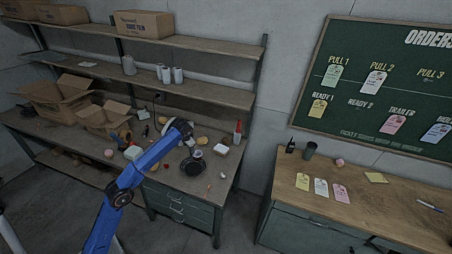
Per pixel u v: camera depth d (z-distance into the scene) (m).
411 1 0.938
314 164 1.523
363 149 1.453
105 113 1.811
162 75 1.482
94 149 1.555
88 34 1.801
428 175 1.385
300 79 1.334
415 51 1.018
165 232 1.841
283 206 1.302
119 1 1.499
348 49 1.119
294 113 1.461
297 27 1.169
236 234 1.861
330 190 1.325
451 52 0.971
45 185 2.190
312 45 1.194
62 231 1.798
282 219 1.381
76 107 1.795
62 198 2.071
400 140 1.297
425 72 1.051
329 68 1.199
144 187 1.530
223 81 1.561
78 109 1.820
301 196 1.273
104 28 1.494
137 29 1.272
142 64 1.768
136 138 1.695
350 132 1.392
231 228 1.906
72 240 1.740
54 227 1.824
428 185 1.409
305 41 1.195
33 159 2.234
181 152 1.580
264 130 1.686
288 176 1.408
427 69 1.041
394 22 0.980
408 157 1.365
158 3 1.396
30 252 1.647
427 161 1.333
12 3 1.545
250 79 1.467
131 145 1.555
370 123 1.306
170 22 1.359
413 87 1.108
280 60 1.311
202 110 1.803
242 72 1.459
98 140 1.646
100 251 1.038
